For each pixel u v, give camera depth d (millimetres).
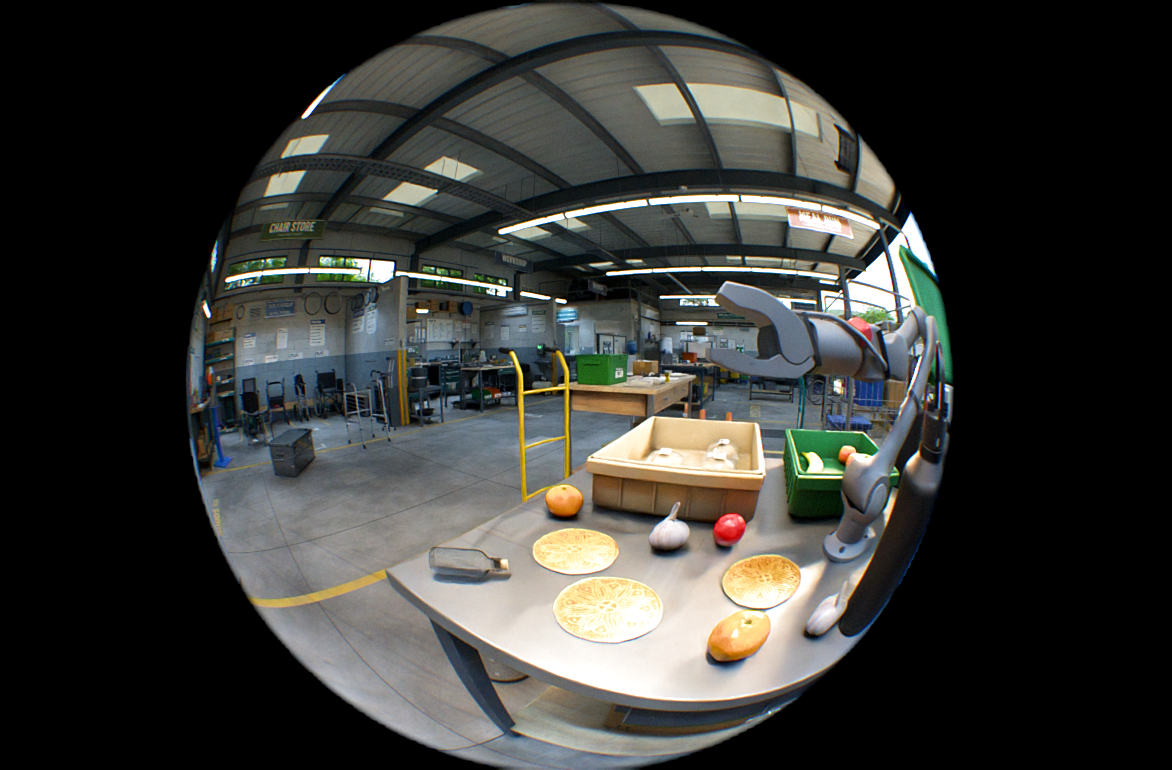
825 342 287
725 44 632
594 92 2586
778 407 6427
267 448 2967
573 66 2024
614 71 2083
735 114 2522
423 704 520
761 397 7988
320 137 1885
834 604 161
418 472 3093
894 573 73
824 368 300
